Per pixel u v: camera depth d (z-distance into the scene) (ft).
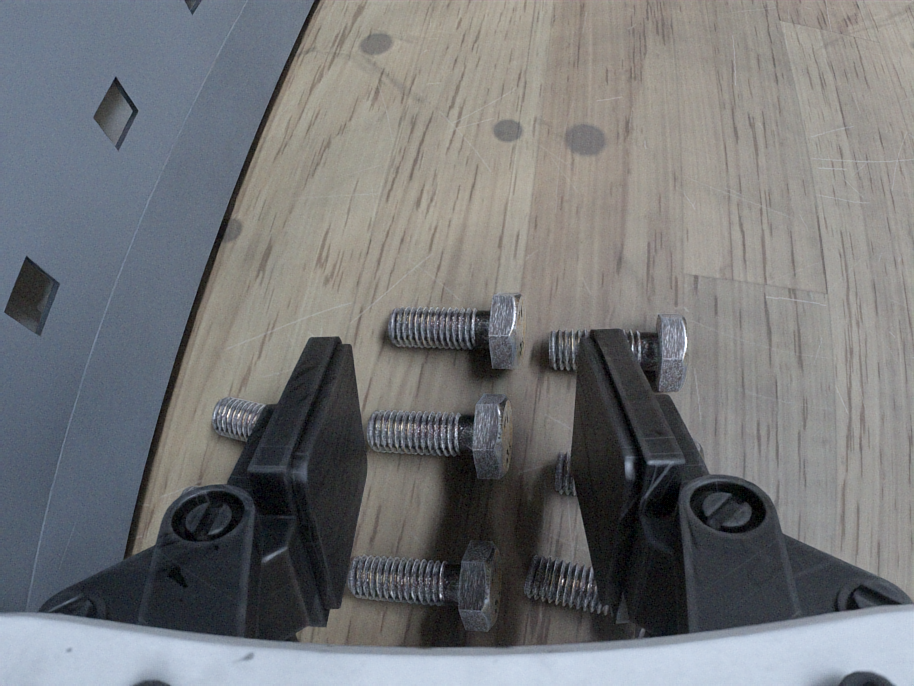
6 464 0.269
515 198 0.547
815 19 0.624
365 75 0.624
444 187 0.558
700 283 0.501
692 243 0.516
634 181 0.545
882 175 0.531
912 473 0.419
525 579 0.423
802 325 0.479
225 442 0.480
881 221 0.511
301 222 0.556
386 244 0.539
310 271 0.535
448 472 0.458
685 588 0.187
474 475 0.456
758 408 0.456
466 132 0.582
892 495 0.415
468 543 0.436
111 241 0.346
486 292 0.513
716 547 0.200
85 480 0.339
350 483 0.338
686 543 0.204
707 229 0.521
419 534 0.442
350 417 0.347
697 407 0.461
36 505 0.293
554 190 0.548
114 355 0.363
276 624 0.244
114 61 0.315
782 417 0.451
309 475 0.254
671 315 0.448
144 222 0.378
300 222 0.556
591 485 0.318
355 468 0.355
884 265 0.493
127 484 0.386
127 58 0.326
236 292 0.533
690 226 0.523
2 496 0.265
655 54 0.608
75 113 0.292
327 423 0.291
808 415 0.449
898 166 0.534
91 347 0.338
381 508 0.451
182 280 0.436
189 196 0.429
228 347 0.513
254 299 0.529
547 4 0.650
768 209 0.524
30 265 0.464
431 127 0.588
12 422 0.273
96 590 0.209
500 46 0.626
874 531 0.406
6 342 0.266
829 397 0.453
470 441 0.426
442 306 0.512
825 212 0.519
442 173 0.564
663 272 0.508
